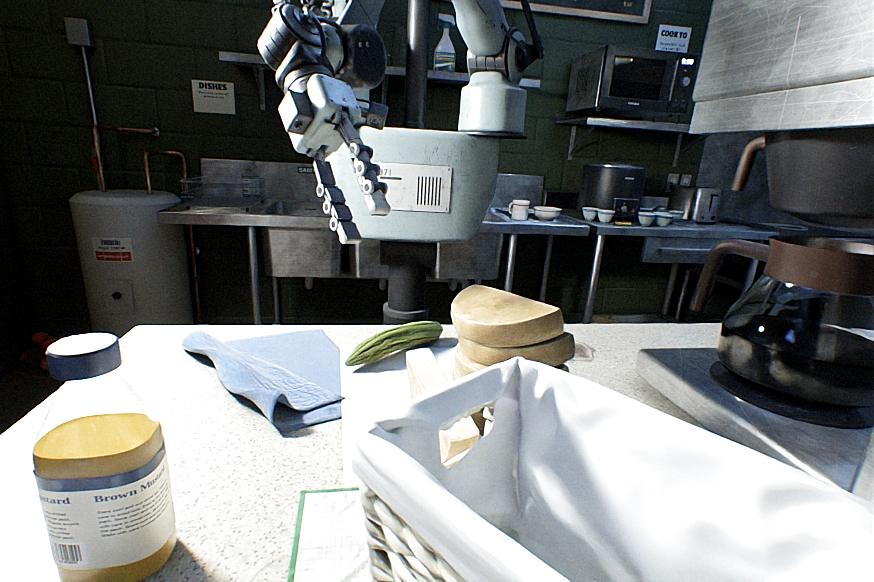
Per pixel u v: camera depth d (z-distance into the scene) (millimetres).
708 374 557
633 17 2533
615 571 281
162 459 309
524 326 437
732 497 243
